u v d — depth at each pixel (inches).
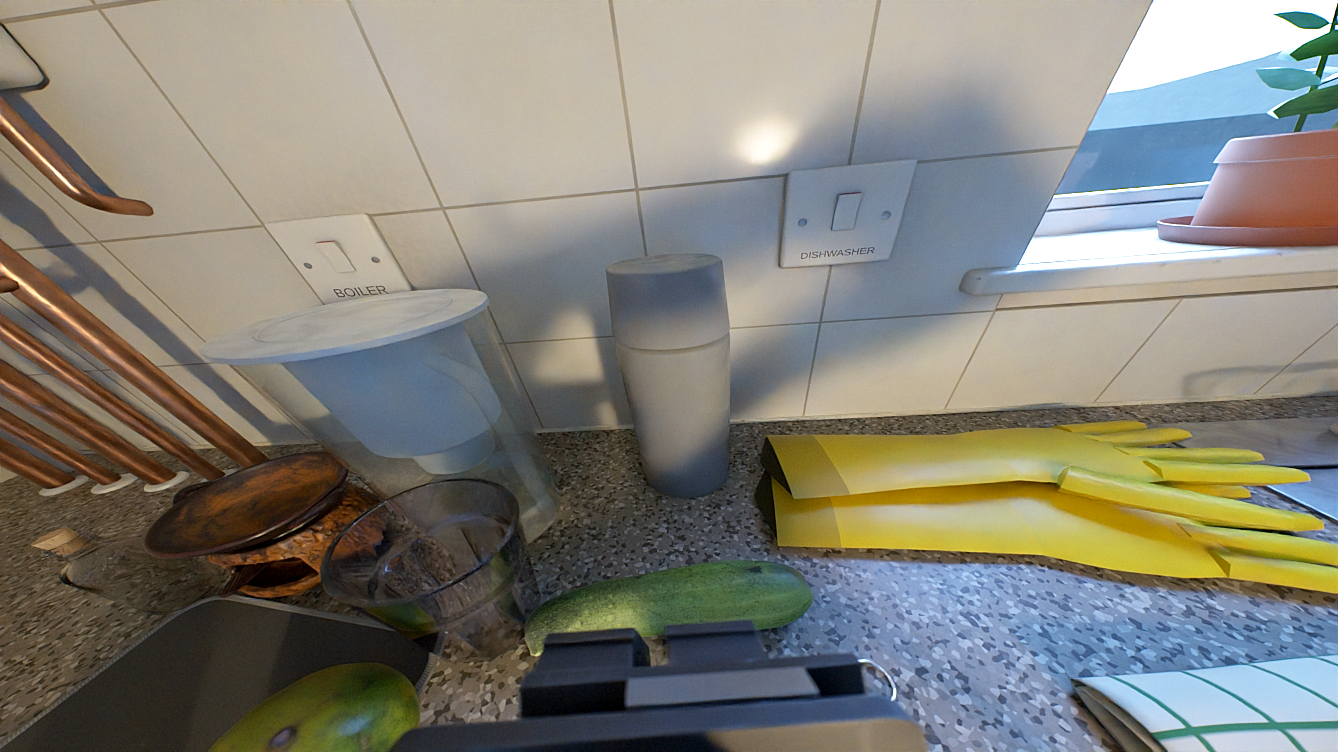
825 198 10.88
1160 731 6.34
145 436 14.47
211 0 8.77
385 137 10.45
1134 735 6.81
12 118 9.43
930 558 10.39
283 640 9.75
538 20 8.86
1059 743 6.90
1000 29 8.77
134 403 17.53
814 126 10.05
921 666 8.15
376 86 9.73
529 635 8.44
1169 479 10.58
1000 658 8.16
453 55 9.30
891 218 11.19
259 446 18.99
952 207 11.25
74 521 14.96
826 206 11.02
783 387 15.94
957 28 8.77
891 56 9.11
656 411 10.60
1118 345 14.21
